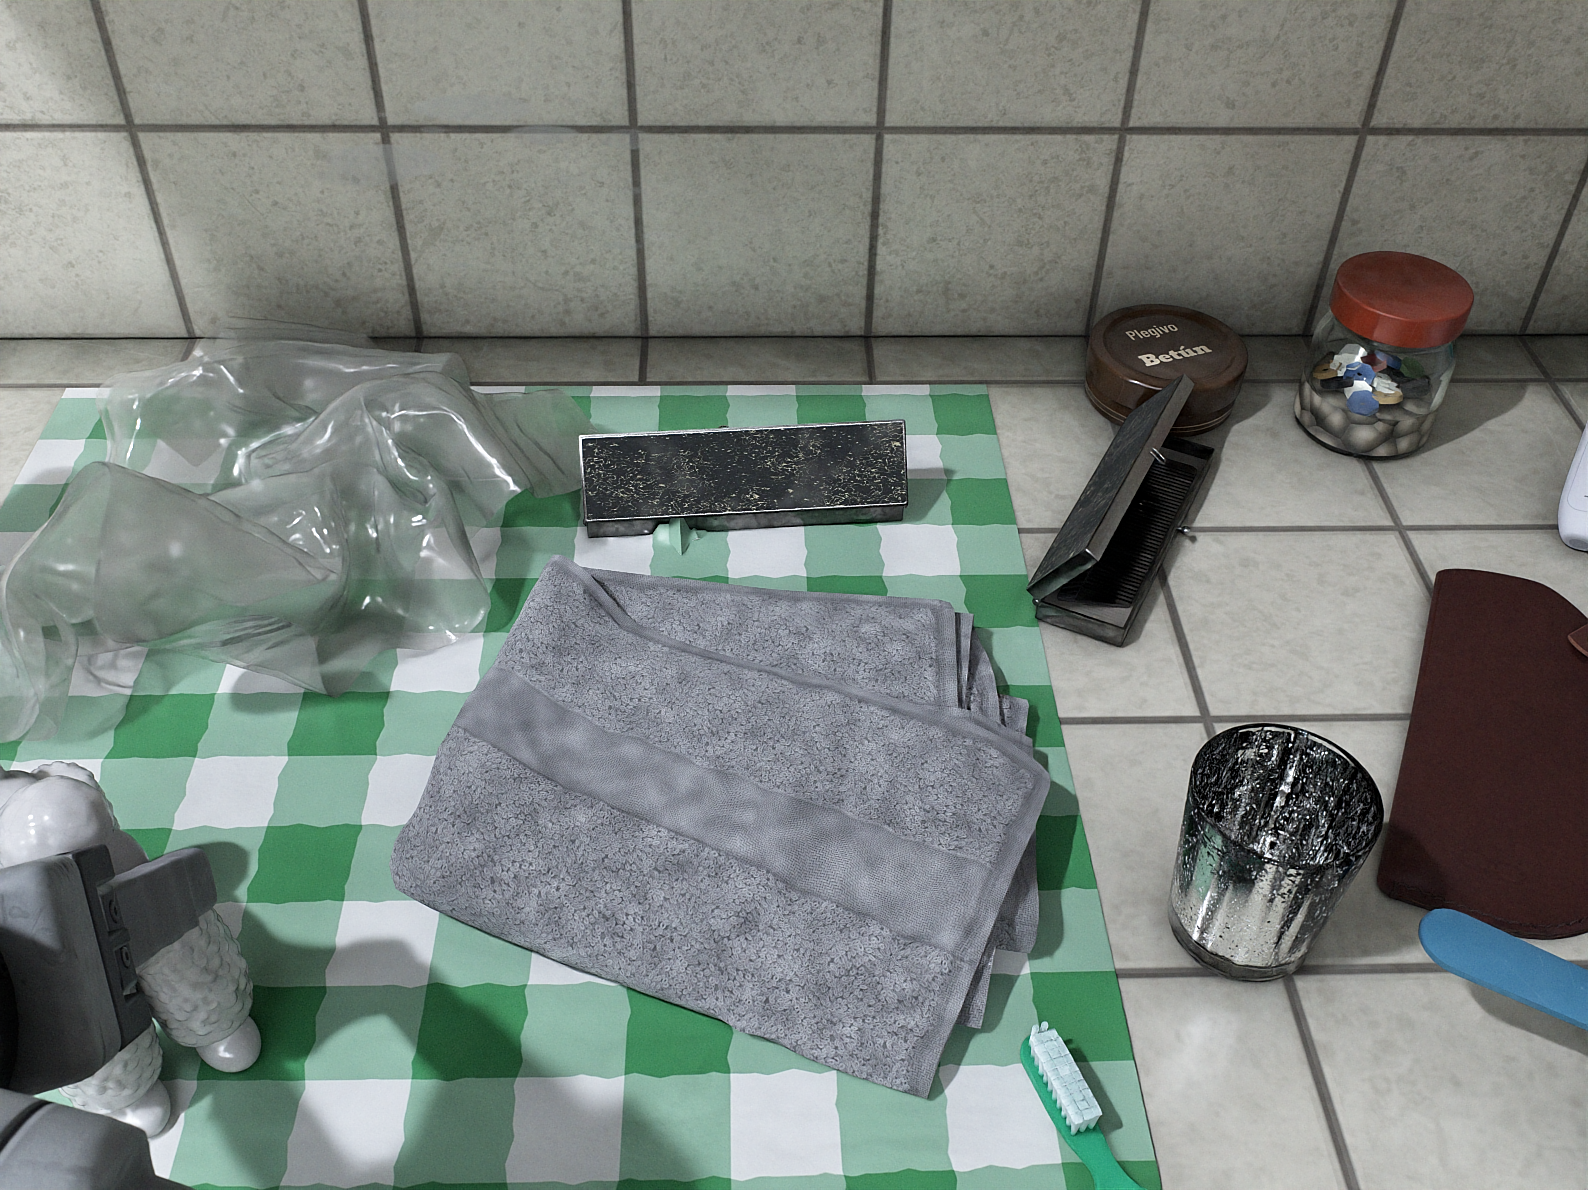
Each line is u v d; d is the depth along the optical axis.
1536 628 0.595
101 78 0.660
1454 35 0.667
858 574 0.632
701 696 0.535
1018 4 0.652
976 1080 0.464
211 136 0.680
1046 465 0.690
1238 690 0.589
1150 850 0.531
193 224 0.708
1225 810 0.502
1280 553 0.648
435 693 0.578
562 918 0.477
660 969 0.471
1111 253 0.735
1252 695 0.587
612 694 0.535
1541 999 0.442
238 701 0.573
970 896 0.479
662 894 0.480
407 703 0.574
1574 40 0.671
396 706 0.573
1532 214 0.728
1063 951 0.499
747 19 0.652
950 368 0.745
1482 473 0.692
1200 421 0.701
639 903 0.479
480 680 0.584
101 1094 0.431
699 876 0.482
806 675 0.549
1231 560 0.645
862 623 0.578
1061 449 0.699
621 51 0.660
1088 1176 0.442
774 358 0.748
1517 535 0.660
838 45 0.661
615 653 0.552
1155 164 0.704
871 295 0.746
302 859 0.521
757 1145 0.448
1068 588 0.620
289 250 0.719
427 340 0.754
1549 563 0.647
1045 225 0.723
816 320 0.755
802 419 0.711
